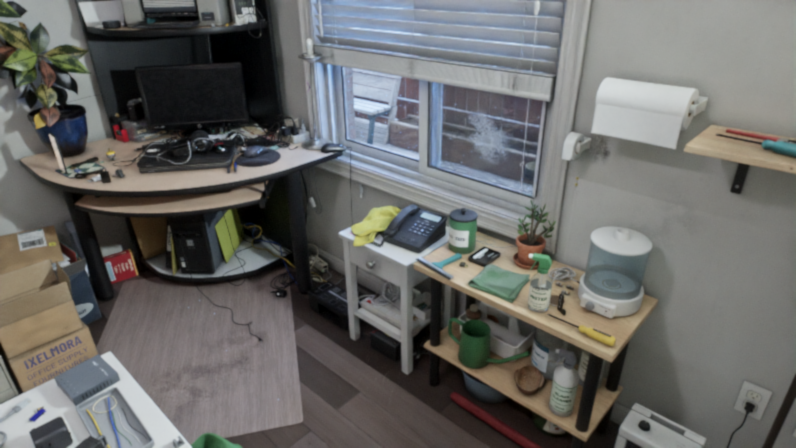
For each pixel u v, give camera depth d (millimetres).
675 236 1523
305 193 2832
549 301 1548
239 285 2752
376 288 2658
